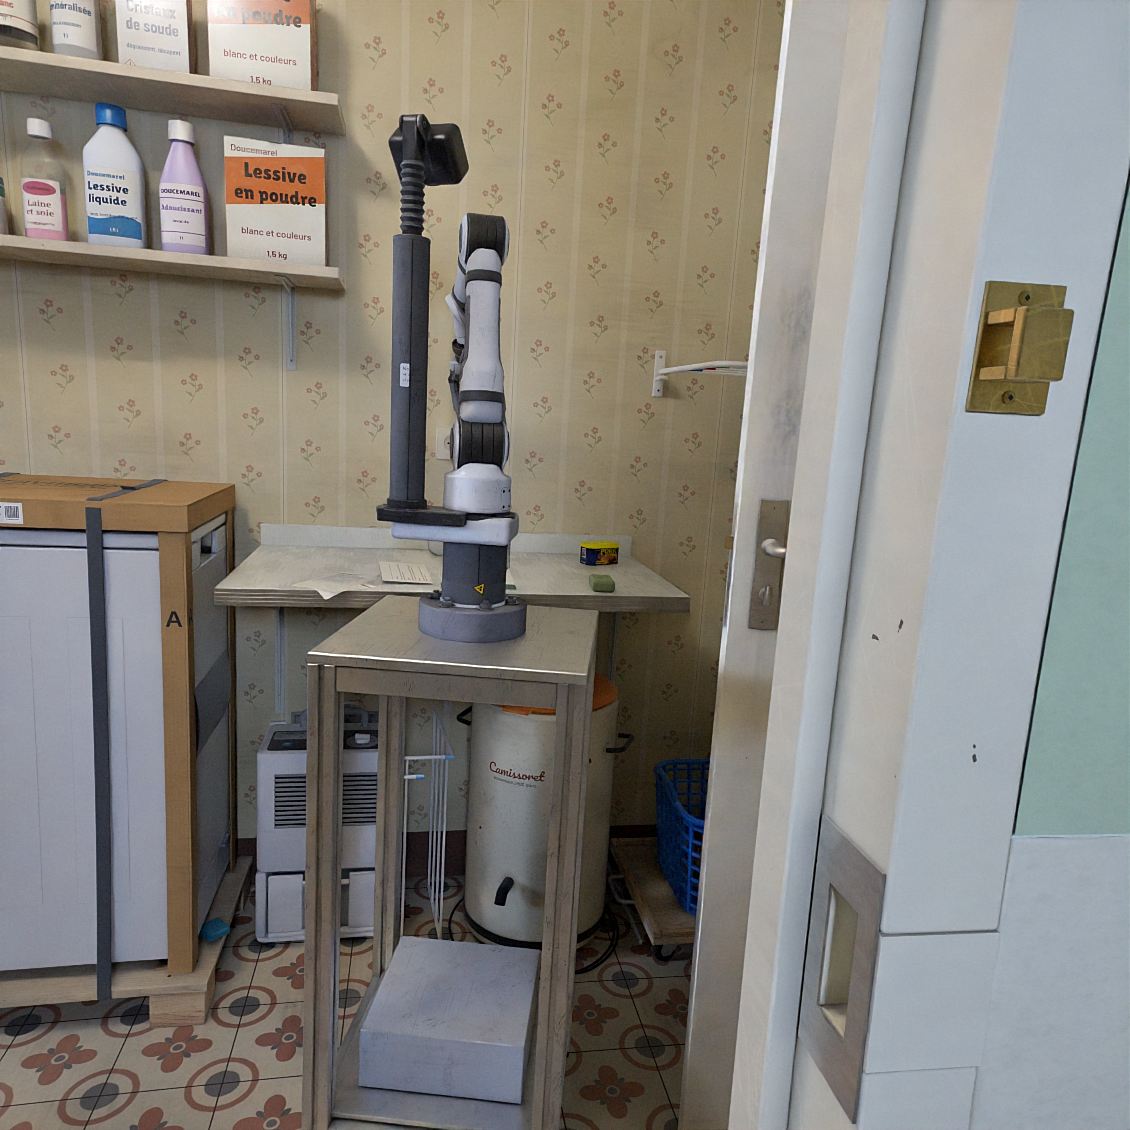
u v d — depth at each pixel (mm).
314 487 2019
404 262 1195
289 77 1719
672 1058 1681
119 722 1597
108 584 1547
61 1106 1508
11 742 1572
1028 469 244
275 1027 1705
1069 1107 292
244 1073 1590
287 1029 1701
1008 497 245
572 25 1923
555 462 2104
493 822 1880
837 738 296
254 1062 1616
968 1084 283
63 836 1621
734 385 2143
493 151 1944
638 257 2043
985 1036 281
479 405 1251
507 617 1285
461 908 2129
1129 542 254
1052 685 260
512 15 1898
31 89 1747
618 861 2214
